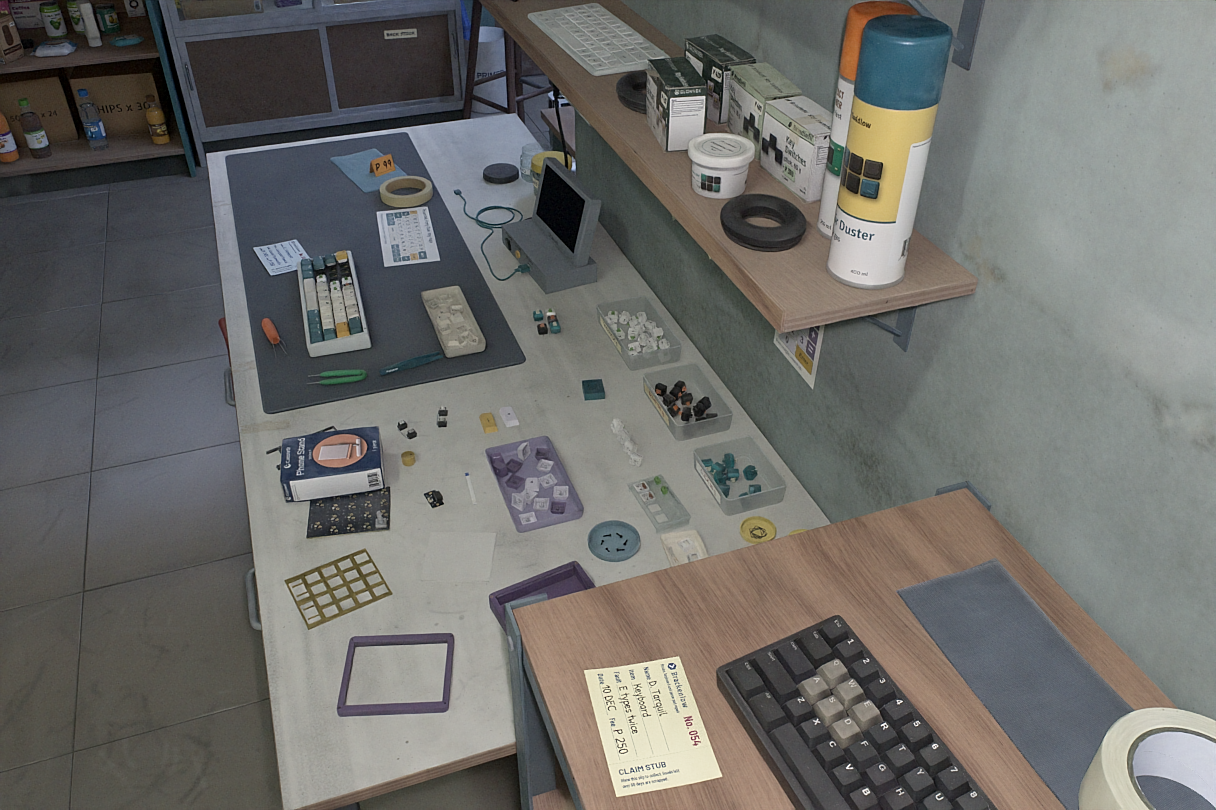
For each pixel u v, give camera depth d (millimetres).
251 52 3610
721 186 969
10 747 1812
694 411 1360
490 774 1772
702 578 835
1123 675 758
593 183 1817
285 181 1937
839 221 832
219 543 2219
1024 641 781
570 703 737
